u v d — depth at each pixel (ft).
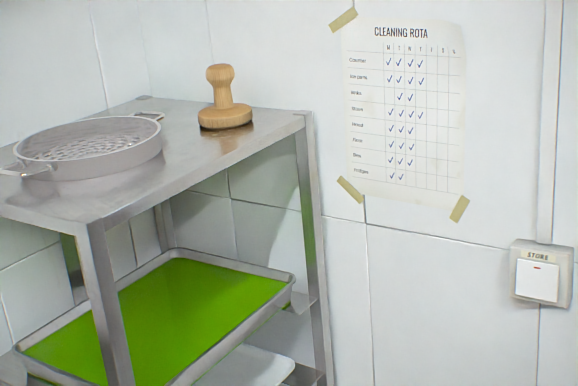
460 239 3.835
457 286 3.951
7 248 4.040
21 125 4.004
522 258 3.545
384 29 3.651
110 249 4.676
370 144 3.939
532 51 3.278
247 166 4.518
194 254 4.738
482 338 3.978
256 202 4.584
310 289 4.346
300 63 4.019
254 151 3.596
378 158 3.942
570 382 3.764
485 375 4.054
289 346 4.881
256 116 3.987
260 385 4.446
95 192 3.103
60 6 4.104
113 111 4.384
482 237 3.757
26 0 3.921
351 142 4.006
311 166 4.044
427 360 4.250
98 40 4.358
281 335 4.888
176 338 3.879
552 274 3.472
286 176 4.367
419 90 3.659
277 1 3.962
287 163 4.326
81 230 2.807
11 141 3.966
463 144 3.628
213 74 3.777
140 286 4.462
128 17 4.525
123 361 3.045
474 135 3.582
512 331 3.855
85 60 4.301
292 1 3.907
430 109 3.663
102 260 2.870
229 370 4.620
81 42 4.259
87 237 2.801
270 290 4.268
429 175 3.799
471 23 3.392
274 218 4.546
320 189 4.254
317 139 4.138
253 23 4.106
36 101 4.062
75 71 4.252
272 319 4.882
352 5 3.713
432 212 3.875
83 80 4.309
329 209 4.268
